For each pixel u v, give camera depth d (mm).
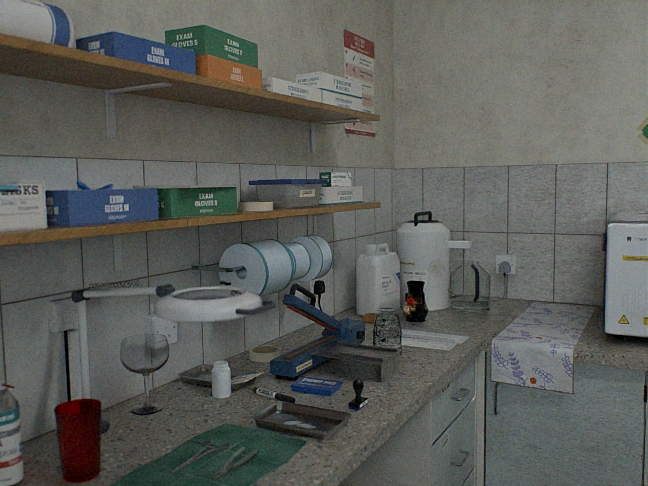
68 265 1351
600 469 1906
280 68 2072
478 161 2756
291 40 2126
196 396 1532
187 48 1472
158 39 1576
